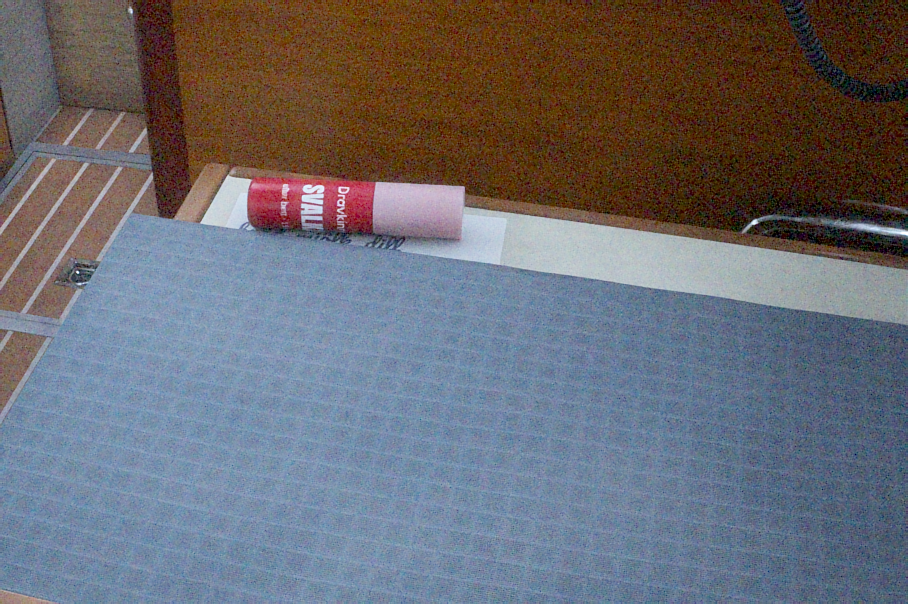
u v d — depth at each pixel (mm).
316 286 619
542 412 557
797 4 585
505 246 655
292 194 642
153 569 483
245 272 624
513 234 663
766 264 650
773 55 772
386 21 810
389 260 635
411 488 522
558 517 512
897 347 595
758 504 519
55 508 502
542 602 479
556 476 529
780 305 624
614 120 826
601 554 498
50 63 1910
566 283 625
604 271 641
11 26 1760
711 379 577
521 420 553
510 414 556
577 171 858
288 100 864
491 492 522
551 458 537
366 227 646
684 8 763
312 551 495
